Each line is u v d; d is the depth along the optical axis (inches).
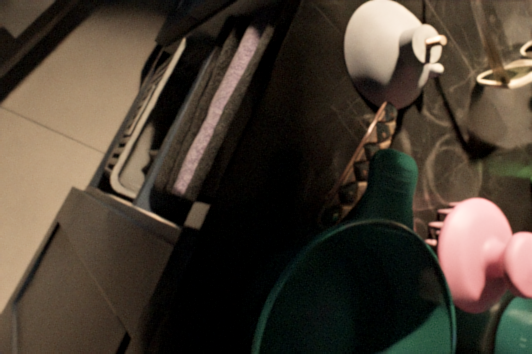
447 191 14.44
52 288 22.98
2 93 35.30
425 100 14.39
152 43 41.62
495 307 14.98
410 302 11.30
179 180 19.23
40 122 36.39
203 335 10.08
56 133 36.88
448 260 12.74
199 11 29.18
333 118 12.51
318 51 12.51
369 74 12.78
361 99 13.09
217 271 10.40
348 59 12.88
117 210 22.18
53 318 19.87
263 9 22.07
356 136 12.85
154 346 9.54
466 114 15.30
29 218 35.30
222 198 10.65
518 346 14.03
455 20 15.55
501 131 16.15
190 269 10.09
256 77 12.34
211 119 19.99
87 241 20.76
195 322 10.02
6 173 34.86
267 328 10.65
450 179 14.57
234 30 23.42
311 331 11.23
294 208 11.59
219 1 26.89
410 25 13.11
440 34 15.09
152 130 36.11
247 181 11.02
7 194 34.75
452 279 12.71
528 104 17.14
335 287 11.72
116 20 40.24
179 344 9.80
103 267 16.68
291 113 11.85
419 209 13.75
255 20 21.82
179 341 9.81
